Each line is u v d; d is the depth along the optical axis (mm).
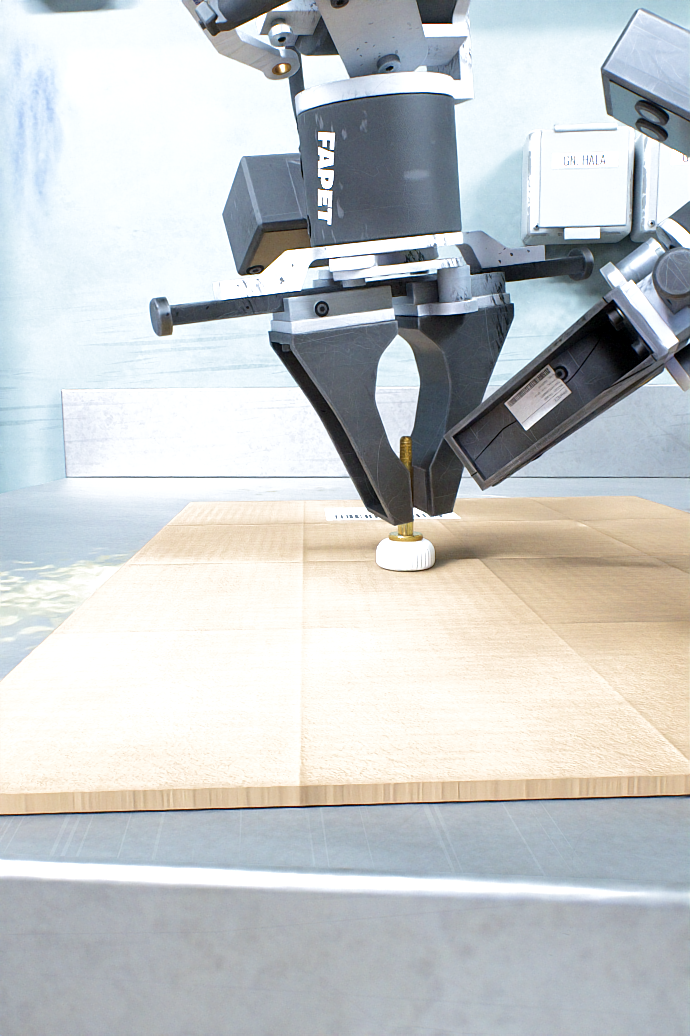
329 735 178
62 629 261
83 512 553
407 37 282
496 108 727
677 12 704
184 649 239
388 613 277
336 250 302
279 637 250
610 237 702
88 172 766
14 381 798
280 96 742
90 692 205
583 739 175
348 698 200
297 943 136
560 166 673
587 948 132
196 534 435
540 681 211
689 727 181
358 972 136
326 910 135
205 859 140
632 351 302
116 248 773
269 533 437
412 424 753
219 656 233
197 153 755
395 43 283
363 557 371
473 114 730
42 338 790
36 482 810
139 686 209
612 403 335
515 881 133
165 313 290
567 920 131
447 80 293
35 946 140
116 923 139
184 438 774
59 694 204
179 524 469
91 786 156
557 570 341
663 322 264
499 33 719
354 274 294
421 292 320
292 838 146
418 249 308
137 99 753
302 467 768
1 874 140
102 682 212
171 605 289
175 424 773
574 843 144
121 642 247
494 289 332
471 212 741
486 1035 135
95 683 212
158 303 290
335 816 153
